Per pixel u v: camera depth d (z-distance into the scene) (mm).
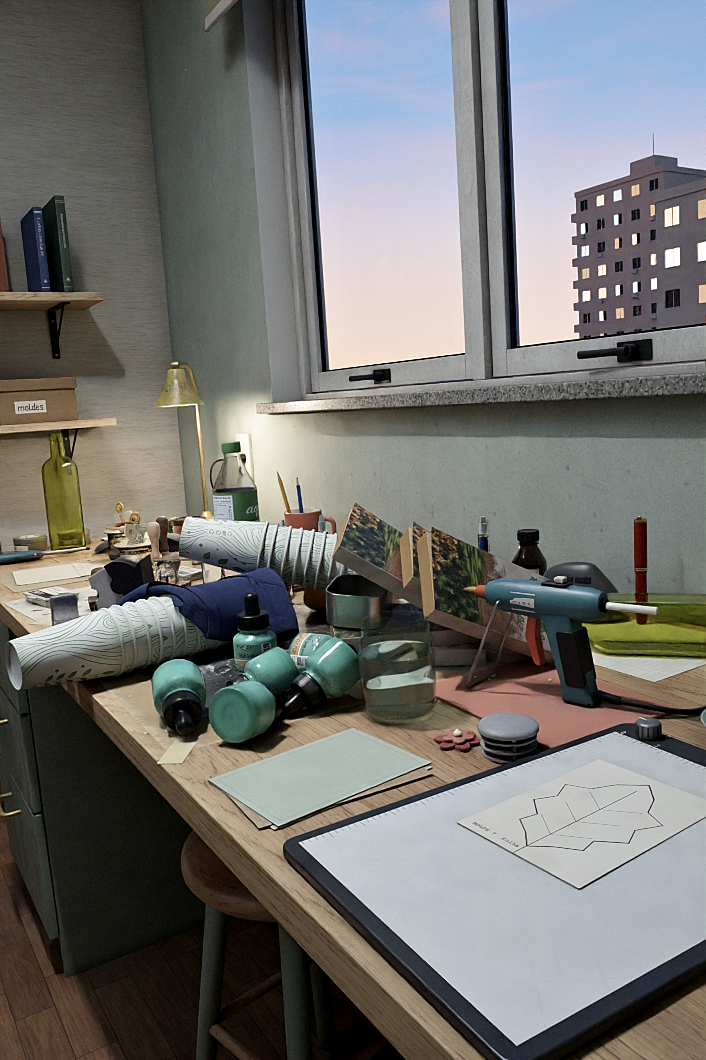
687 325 1117
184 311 2349
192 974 1580
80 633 914
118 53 2315
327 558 1110
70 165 2279
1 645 1579
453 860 527
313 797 637
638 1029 390
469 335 1476
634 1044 381
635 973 414
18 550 1911
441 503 1461
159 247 2428
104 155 2323
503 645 868
